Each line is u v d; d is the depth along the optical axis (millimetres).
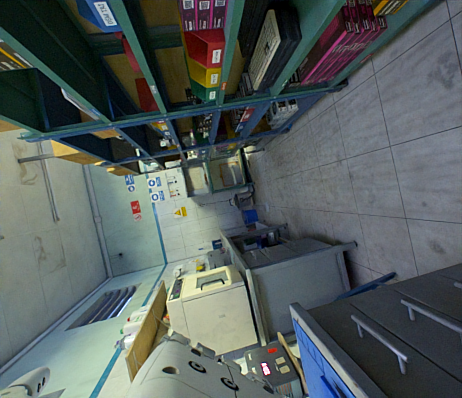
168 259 4981
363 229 1683
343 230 1935
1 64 832
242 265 1770
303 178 2453
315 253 1744
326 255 1756
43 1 896
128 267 4864
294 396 1173
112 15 663
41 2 879
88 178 4775
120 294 3988
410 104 1136
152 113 1374
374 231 1576
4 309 2426
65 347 2380
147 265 4918
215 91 1260
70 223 3937
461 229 1032
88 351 2210
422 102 1077
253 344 1790
